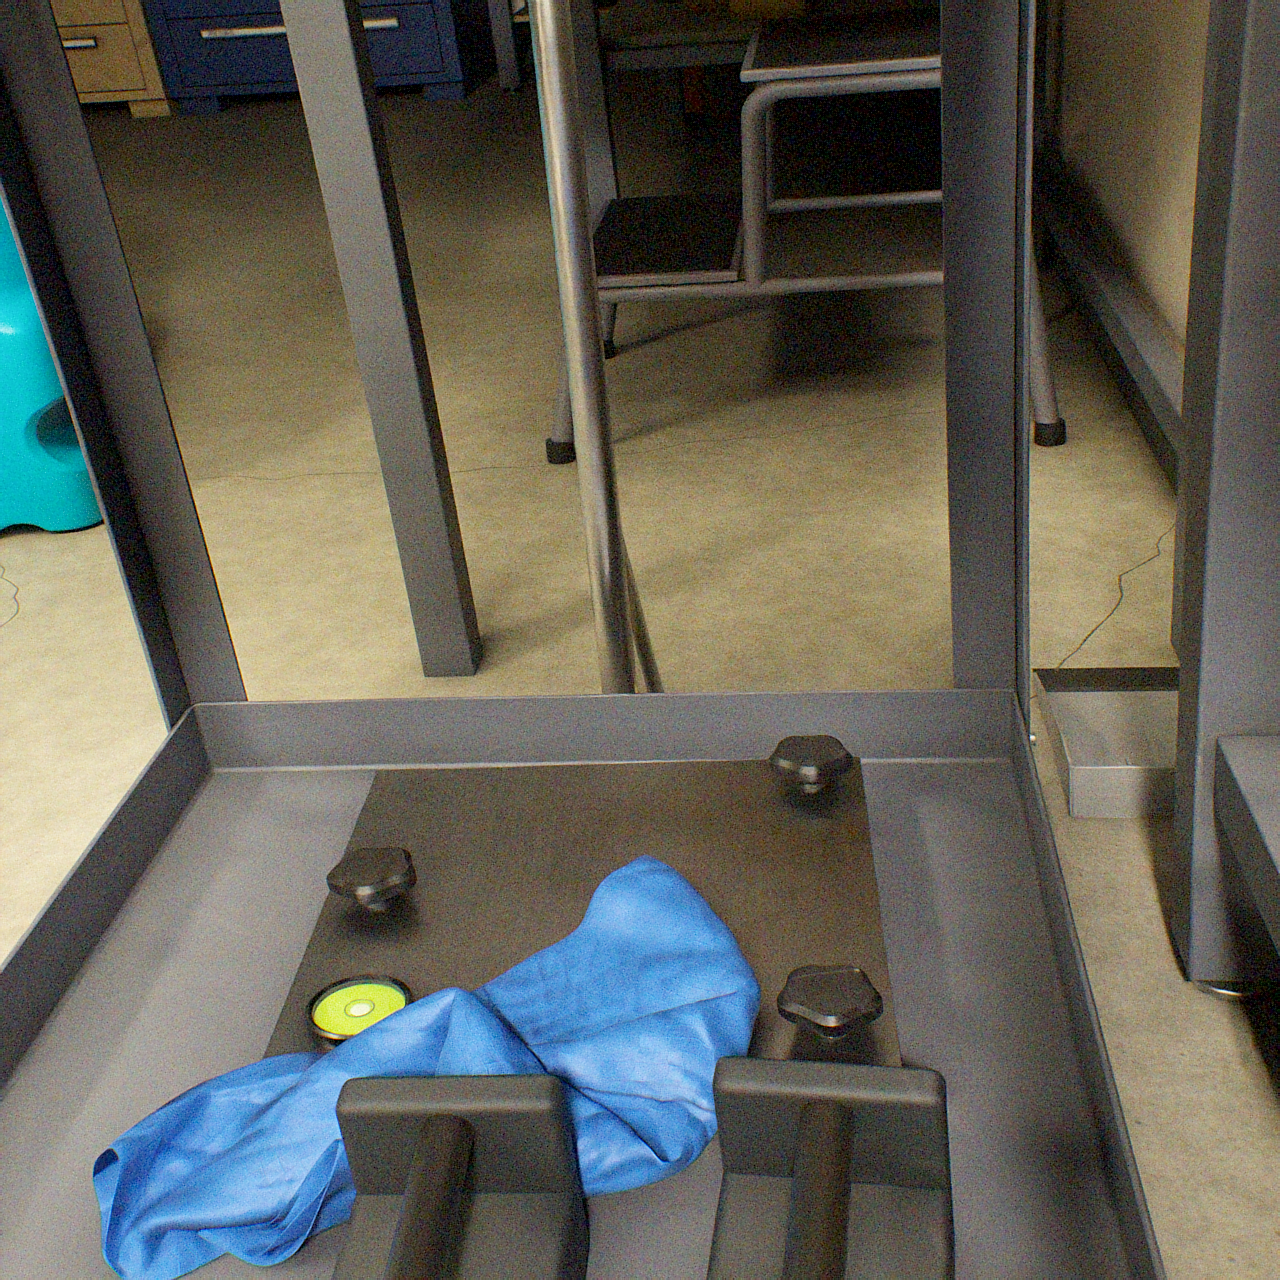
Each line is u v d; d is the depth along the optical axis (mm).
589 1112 670
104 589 1603
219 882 909
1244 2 685
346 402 2097
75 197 849
